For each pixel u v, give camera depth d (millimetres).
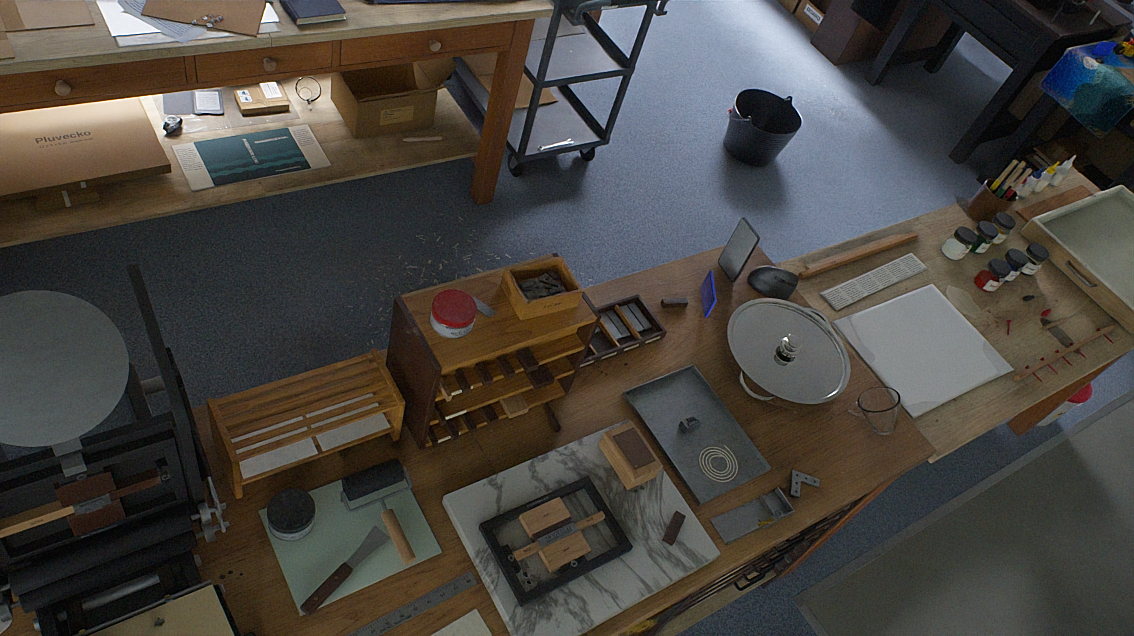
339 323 2794
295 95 3119
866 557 2725
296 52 2363
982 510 2971
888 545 2776
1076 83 3751
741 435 1790
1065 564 2912
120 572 1192
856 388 1962
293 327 2739
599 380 1790
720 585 2014
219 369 2578
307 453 1473
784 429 1831
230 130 2922
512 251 3198
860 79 4687
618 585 1478
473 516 1492
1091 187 2843
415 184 3296
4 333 1009
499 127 3026
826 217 3817
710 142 3961
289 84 3149
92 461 1074
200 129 2889
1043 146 4162
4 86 2021
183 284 2739
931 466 3040
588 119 3612
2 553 1096
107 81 2143
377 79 3201
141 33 2118
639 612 1488
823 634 2518
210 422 1442
